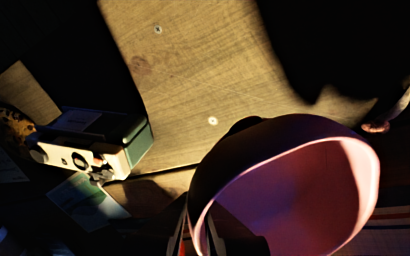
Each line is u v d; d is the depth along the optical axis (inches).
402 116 9.21
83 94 13.73
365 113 9.57
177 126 12.78
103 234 21.24
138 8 10.29
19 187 21.74
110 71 12.36
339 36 8.56
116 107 13.44
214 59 10.37
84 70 12.85
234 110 11.28
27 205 23.06
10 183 21.90
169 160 14.22
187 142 13.12
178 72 11.20
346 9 8.12
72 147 11.90
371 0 7.80
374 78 8.87
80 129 12.44
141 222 18.26
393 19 7.87
